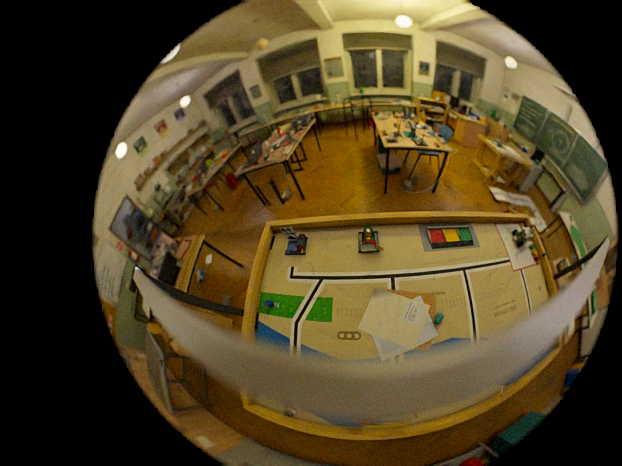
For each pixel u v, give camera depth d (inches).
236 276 60.08
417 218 31.87
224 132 132.07
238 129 130.68
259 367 2.03
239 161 137.96
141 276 3.49
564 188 38.18
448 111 104.05
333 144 116.51
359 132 127.48
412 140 55.17
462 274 26.01
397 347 20.86
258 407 13.10
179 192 81.74
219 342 2.24
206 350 2.05
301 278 29.22
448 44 43.67
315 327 24.02
